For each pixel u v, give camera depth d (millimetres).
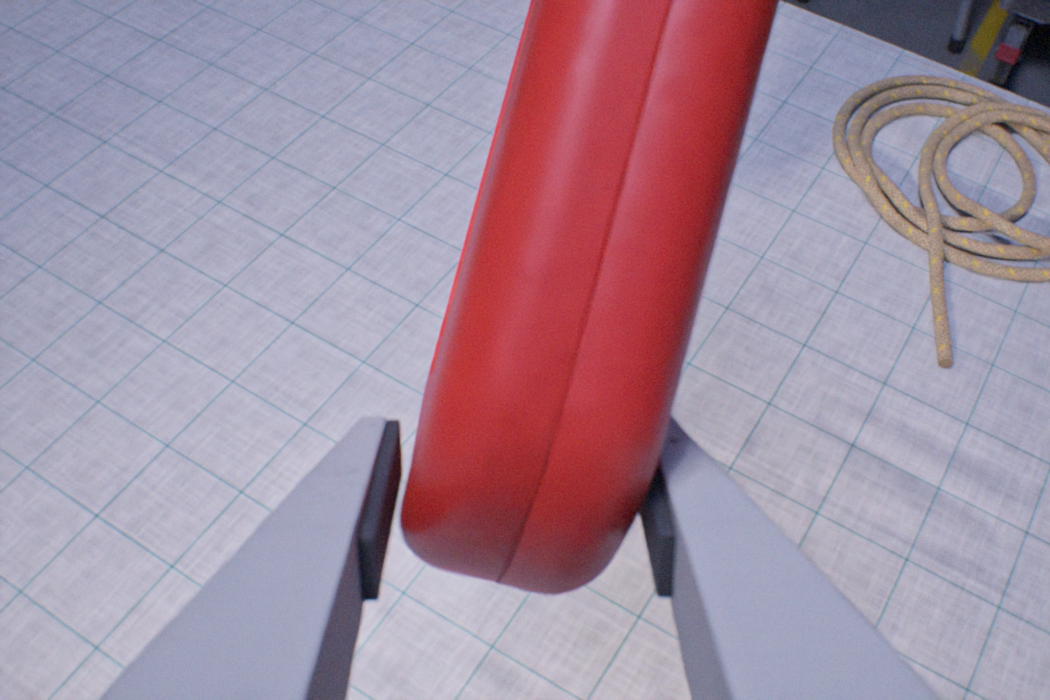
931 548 549
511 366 121
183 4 794
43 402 566
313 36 779
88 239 641
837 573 536
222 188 675
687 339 128
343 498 130
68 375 578
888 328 640
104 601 500
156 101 723
